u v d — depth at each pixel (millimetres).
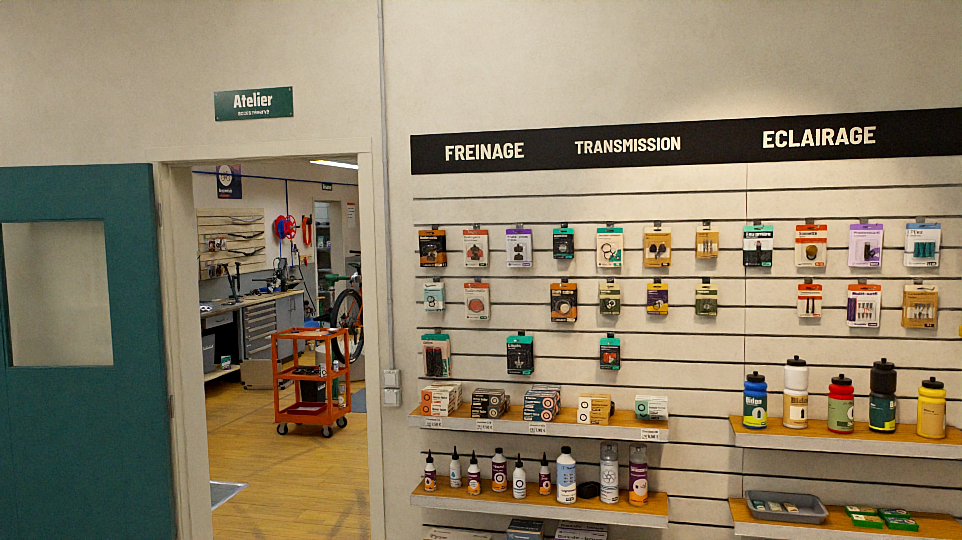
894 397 2164
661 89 2389
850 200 2248
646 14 2378
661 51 2378
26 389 2953
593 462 2537
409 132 2625
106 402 2934
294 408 5883
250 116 2777
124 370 2915
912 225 2175
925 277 2228
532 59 2487
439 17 2556
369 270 2704
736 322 2369
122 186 2843
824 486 2349
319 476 4817
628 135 2395
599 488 2463
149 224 2850
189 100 2842
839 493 2339
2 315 2934
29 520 3008
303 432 5806
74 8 2935
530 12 2473
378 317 2726
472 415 2436
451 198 2590
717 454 2426
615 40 2411
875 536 2136
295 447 5433
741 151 2311
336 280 6788
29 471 2987
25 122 3051
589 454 2537
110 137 2951
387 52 2617
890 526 2161
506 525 2642
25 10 2997
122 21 2884
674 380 2438
